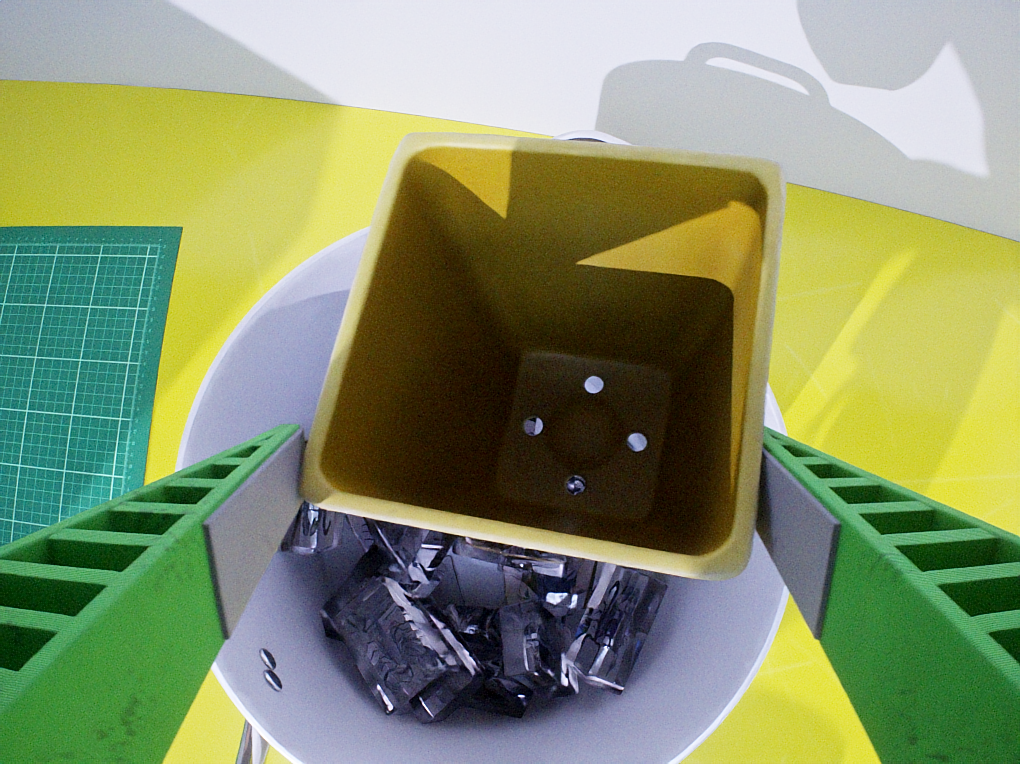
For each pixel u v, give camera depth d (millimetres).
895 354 633
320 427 145
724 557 124
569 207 176
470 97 626
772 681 569
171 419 601
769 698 566
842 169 622
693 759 554
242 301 625
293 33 565
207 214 642
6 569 80
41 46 606
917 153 569
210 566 102
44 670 60
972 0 391
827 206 662
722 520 141
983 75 454
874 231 658
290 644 408
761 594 341
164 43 593
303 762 297
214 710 550
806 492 111
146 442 593
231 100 668
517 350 233
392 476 177
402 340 174
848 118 548
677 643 426
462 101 634
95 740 67
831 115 550
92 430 594
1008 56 427
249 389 378
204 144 657
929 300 645
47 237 631
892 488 109
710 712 315
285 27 557
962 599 79
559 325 225
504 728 451
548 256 199
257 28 562
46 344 609
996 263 657
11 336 609
